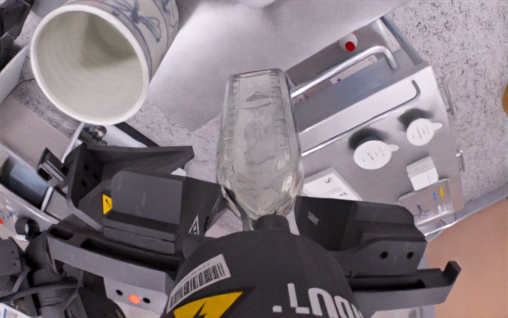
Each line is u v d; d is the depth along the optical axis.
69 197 0.138
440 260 2.465
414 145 0.607
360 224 0.098
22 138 1.505
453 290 2.164
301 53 0.452
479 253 2.148
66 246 0.084
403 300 0.088
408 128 0.537
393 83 0.484
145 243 0.095
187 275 0.066
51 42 0.286
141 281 0.086
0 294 0.140
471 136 1.760
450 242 2.482
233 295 0.050
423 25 1.176
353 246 0.097
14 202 1.004
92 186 0.166
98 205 0.152
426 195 0.772
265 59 0.466
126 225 0.094
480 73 1.321
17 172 1.218
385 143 0.608
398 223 0.102
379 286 0.097
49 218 1.115
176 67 0.482
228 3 0.387
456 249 2.385
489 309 1.722
